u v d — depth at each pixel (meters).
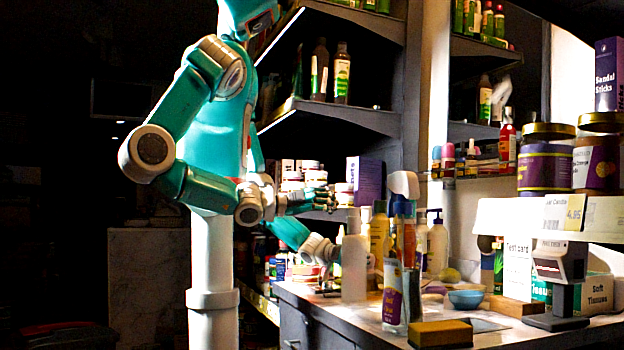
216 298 1.005
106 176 10.503
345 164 2.115
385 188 1.799
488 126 1.467
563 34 1.253
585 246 0.926
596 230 0.525
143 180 0.788
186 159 0.947
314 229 2.452
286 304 1.335
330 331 1.047
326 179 1.614
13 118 4.313
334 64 1.577
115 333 2.543
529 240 1.013
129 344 3.476
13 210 4.327
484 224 0.678
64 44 3.975
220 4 0.983
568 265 0.901
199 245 1.003
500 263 1.150
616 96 0.738
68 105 6.314
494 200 0.671
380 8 1.664
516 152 1.371
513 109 1.378
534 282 1.142
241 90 0.991
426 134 1.787
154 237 3.579
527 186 0.659
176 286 3.694
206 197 0.849
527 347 0.830
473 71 1.528
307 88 1.738
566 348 0.891
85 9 3.275
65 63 4.494
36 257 4.618
